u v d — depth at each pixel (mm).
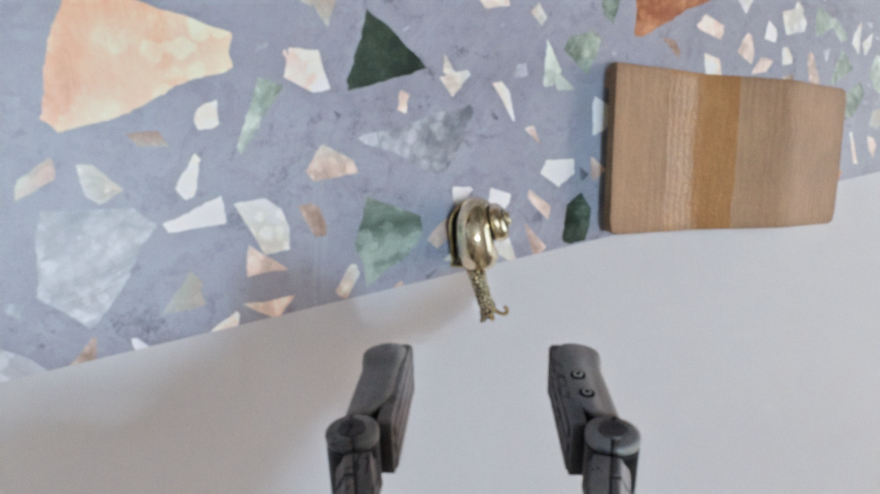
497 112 273
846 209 394
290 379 247
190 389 231
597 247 308
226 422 238
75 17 200
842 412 420
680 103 311
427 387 275
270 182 233
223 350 234
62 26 199
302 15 231
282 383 246
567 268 301
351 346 257
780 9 343
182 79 216
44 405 210
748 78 326
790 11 347
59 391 212
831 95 362
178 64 215
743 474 381
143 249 217
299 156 237
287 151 235
